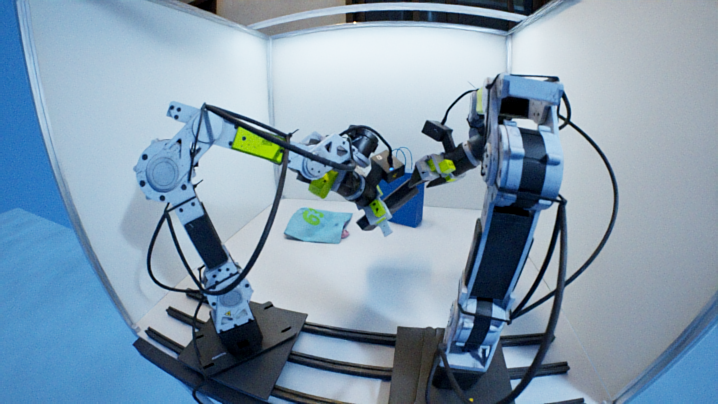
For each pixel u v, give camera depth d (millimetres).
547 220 613
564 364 317
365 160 460
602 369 277
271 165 1187
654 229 227
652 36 184
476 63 849
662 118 201
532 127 701
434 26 810
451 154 482
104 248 374
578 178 459
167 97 520
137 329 413
